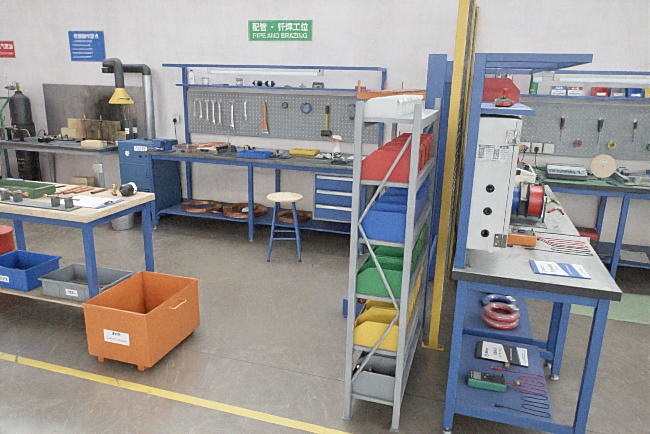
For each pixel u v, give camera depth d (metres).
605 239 4.554
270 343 2.960
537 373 2.429
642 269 4.337
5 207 2.815
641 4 4.034
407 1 4.556
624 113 4.214
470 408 2.170
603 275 1.996
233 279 3.892
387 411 2.375
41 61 5.934
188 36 5.288
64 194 3.113
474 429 2.266
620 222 3.802
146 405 2.373
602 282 1.924
